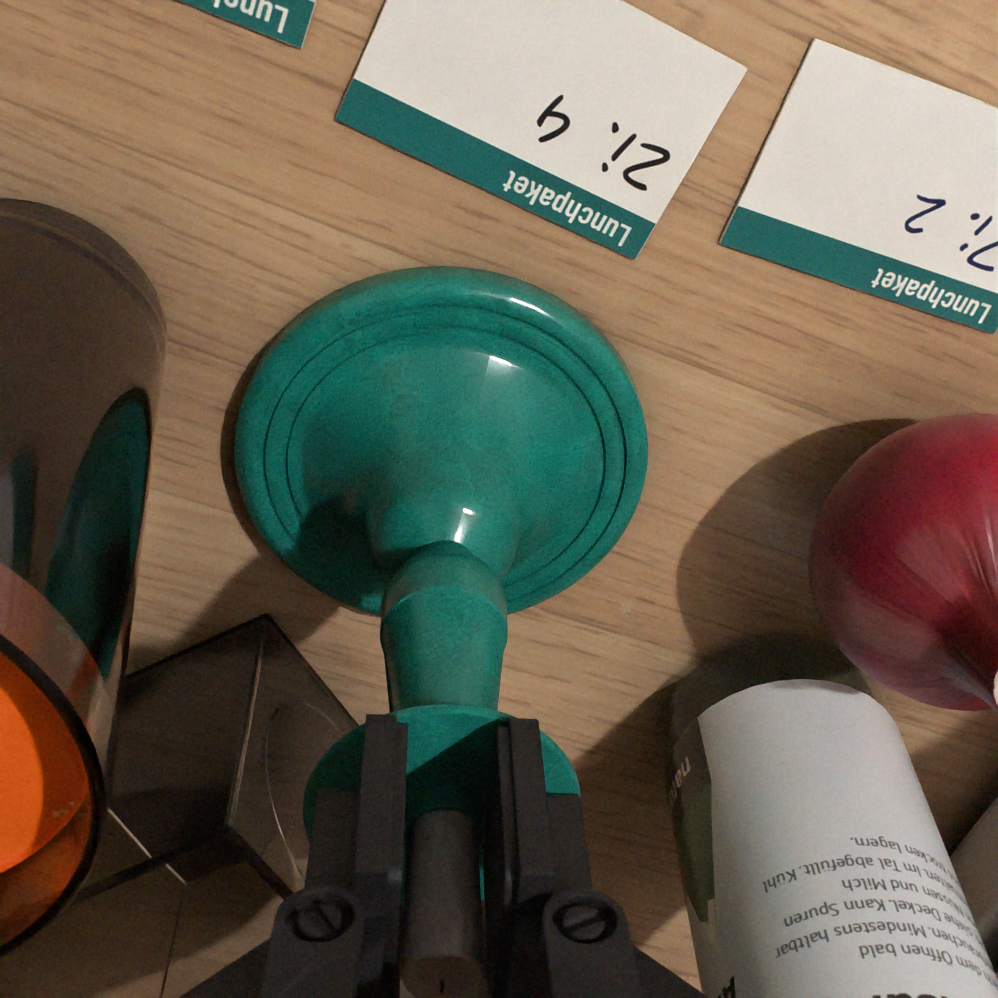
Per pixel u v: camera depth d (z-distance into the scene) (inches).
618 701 15.67
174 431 13.27
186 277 12.42
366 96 11.61
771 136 12.11
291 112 11.68
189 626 14.56
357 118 11.71
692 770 14.33
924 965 11.67
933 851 13.10
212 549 14.05
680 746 14.75
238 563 14.18
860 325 13.27
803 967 11.78
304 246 12.35
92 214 12.03
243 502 13.77
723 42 11.67
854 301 13.12
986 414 12.65
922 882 12.53
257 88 11.55
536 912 7.94
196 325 12.68
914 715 16.18
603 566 14.60
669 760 14.96
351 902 7.61
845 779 13.38
